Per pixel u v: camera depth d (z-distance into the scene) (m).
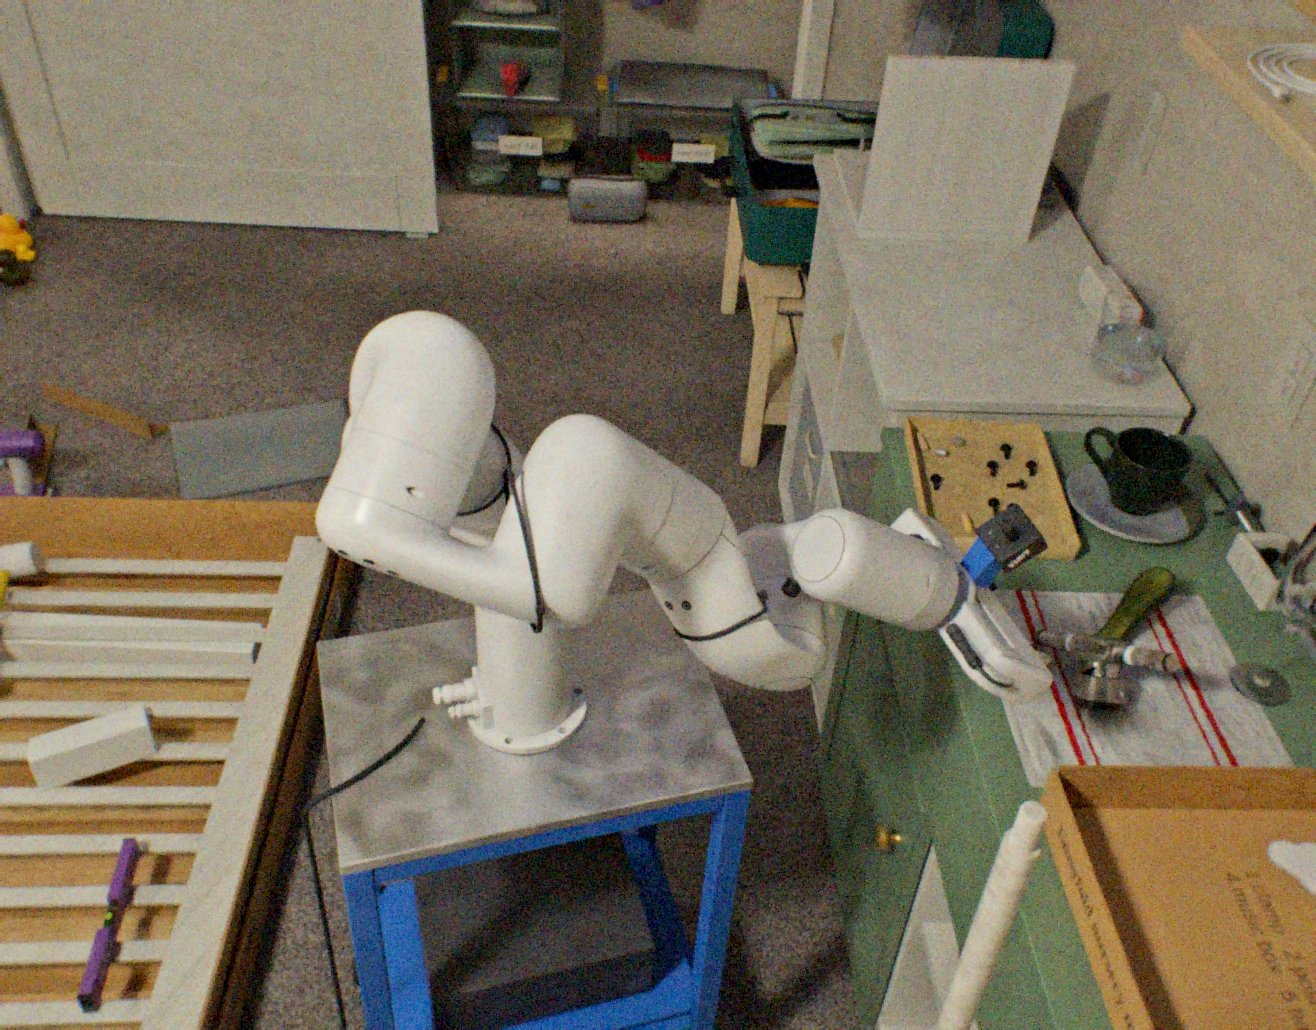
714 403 2.925
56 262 3.231
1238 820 1.155
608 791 1.227
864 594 0.977
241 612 2.282
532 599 0.806
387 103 3.237
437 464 0.808
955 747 1.271
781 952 1.842
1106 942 1.004
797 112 2.739
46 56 3.145
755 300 2.977
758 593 0.943
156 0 3.066
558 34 3.672
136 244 3.329
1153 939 1.054
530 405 2.875
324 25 3.111
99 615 2.271
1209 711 1.259
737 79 3.710
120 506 2.339
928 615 1.025
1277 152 1.523
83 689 2.121
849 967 1.831
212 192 3.369
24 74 3.163
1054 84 1.843
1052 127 1.884
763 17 3.850
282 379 2.895
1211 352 1.661
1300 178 1.473
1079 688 1.230
